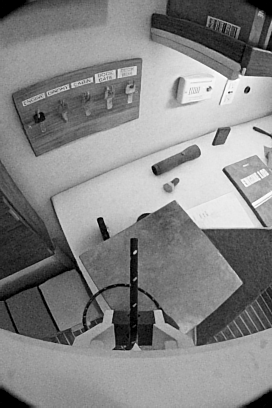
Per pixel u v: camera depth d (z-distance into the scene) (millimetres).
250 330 1017
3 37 182
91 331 87
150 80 424
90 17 233
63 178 544
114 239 316
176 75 443
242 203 589
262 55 186
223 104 626
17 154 394
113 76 357
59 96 333
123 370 53
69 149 475
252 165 653
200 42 233
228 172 626
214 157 681
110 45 304
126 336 98
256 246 513
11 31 182
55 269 1034
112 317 104
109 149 554
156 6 255
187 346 74
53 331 697
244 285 455
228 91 577
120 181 608
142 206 569
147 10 259
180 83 458
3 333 61
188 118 615
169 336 85
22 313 718
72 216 543
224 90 567
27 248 482
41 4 168
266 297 1131
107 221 541
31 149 408
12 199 371
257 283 455
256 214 563
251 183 610
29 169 449
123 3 230
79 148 491
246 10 151
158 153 673
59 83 310
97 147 523
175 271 294
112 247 309
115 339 97
